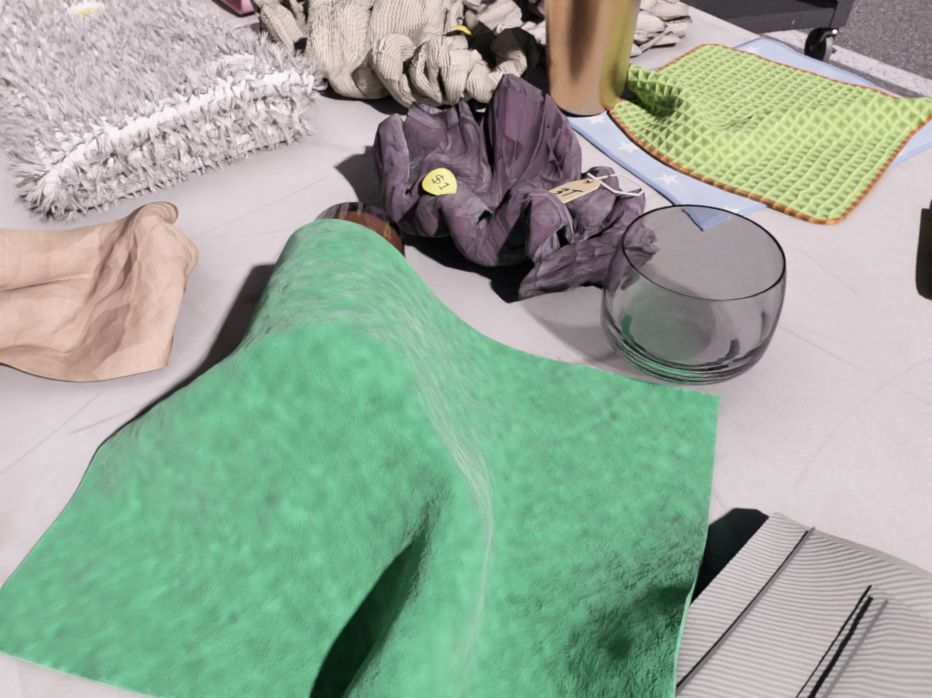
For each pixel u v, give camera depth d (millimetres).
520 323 435
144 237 426
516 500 343
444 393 343
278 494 313
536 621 301
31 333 434
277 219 517
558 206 415
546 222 408
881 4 2723
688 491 346
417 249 489
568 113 616
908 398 388
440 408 326
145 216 429
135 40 628
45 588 317
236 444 315
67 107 486
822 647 273
